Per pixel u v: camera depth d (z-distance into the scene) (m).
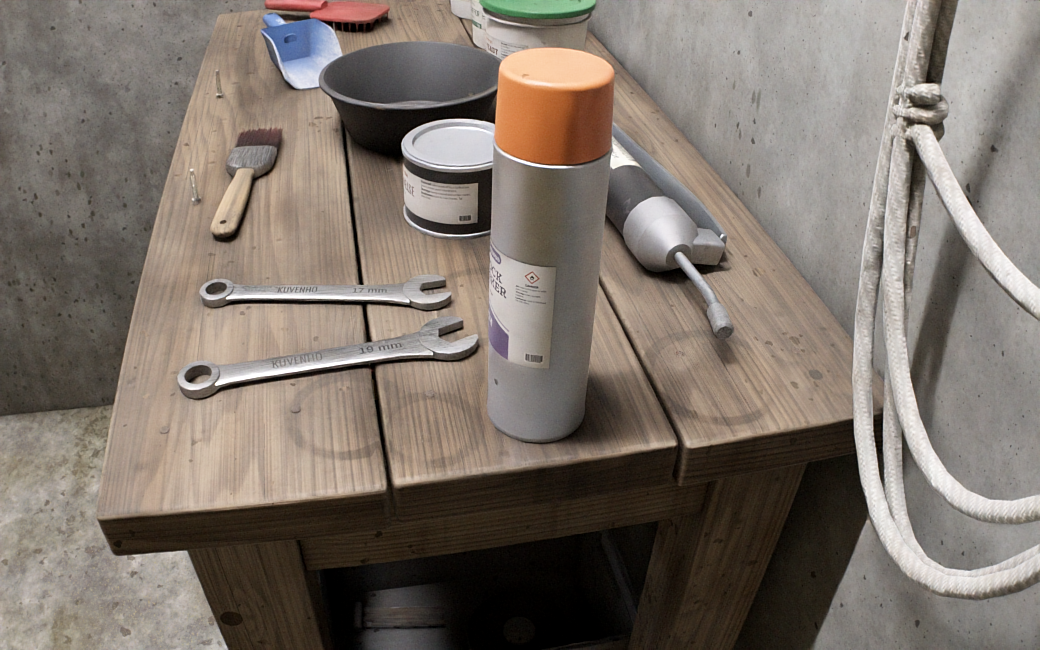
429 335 0.640
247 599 0.634
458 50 0.970
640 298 0.703
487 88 0.940
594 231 0.484
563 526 0.679
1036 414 0.469
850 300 0.679
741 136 0.837
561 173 0.448
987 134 0.486
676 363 0.639
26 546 1.457
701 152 0.938
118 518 0.498
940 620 0.576
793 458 0.611
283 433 0.564
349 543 0.635
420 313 0.675
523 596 1.167
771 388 0.620
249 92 1.030
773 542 0.749
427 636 1.161
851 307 0.679
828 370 0.639
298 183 0.838
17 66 1.292
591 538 1.163
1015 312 0.483
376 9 1.239
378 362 0.627
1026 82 0.441
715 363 0.641
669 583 0.806
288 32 1.094
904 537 0.527
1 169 1.398
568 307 0.504
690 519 0.738
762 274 0.740
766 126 0.783
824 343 0.666
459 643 1.155
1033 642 0.470
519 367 0.532
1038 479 0.469
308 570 0.645
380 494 0.534
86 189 1.476
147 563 1.465
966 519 0.545
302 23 1.100
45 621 1.330
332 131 0.936
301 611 0.657
